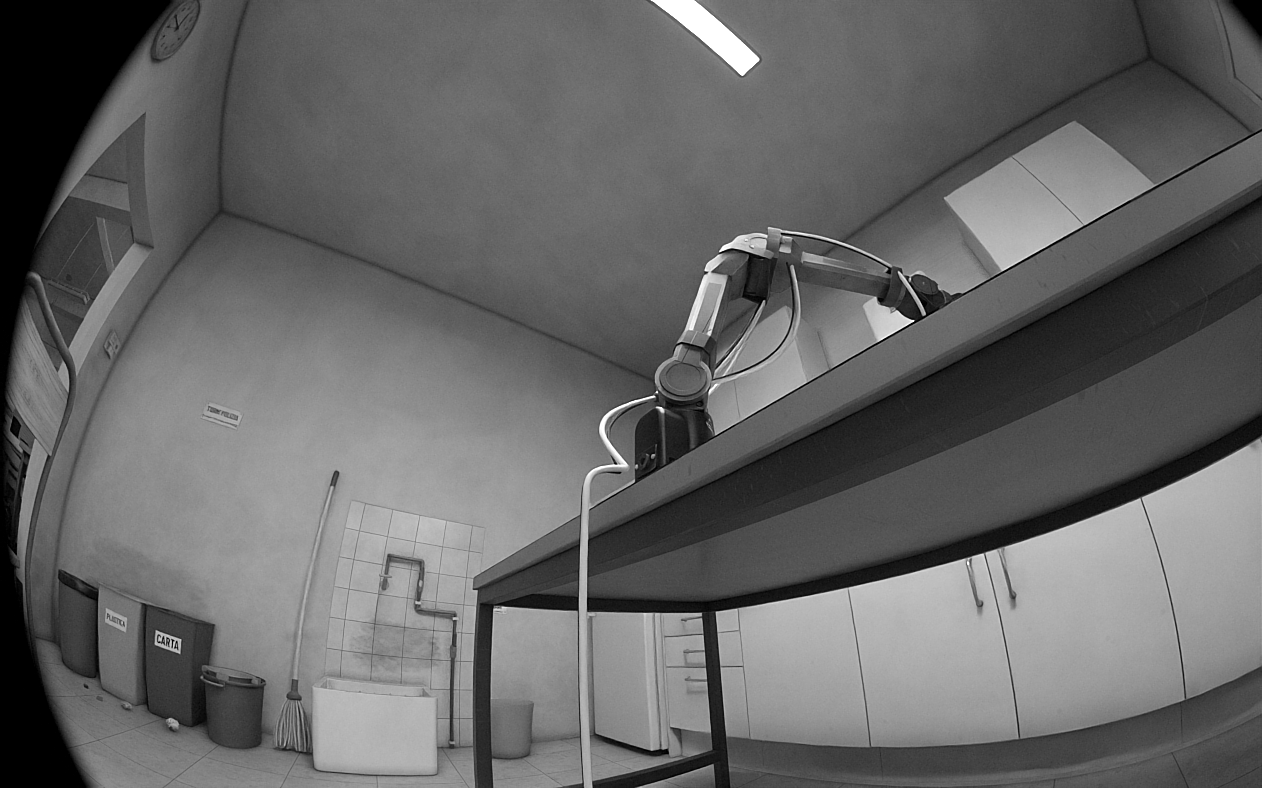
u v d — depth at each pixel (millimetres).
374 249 1947
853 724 1044
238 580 1075
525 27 1089
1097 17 674
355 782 810
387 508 1735
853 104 1531
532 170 1759
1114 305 122
